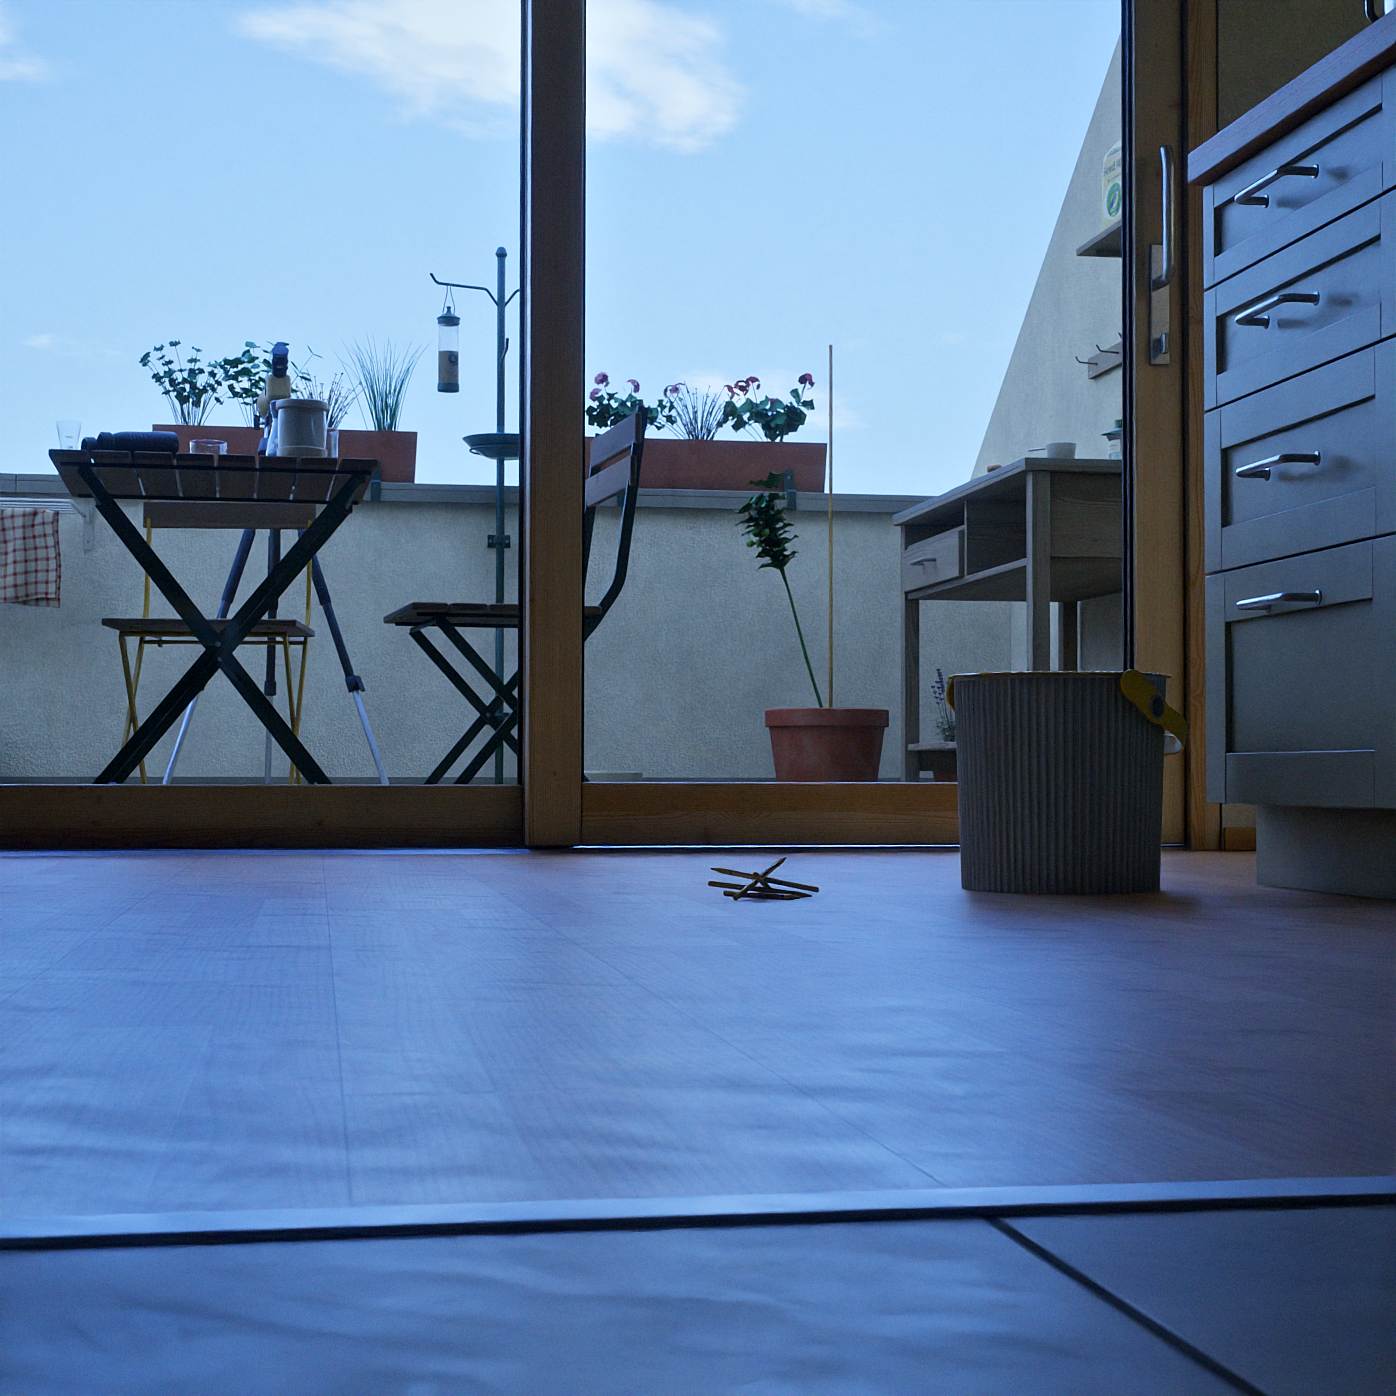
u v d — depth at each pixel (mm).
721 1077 993
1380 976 1502
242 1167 765
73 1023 1205
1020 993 1378
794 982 1447
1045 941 1808
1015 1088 961
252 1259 621
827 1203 687
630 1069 1020
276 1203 702
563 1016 1242
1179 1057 1068
